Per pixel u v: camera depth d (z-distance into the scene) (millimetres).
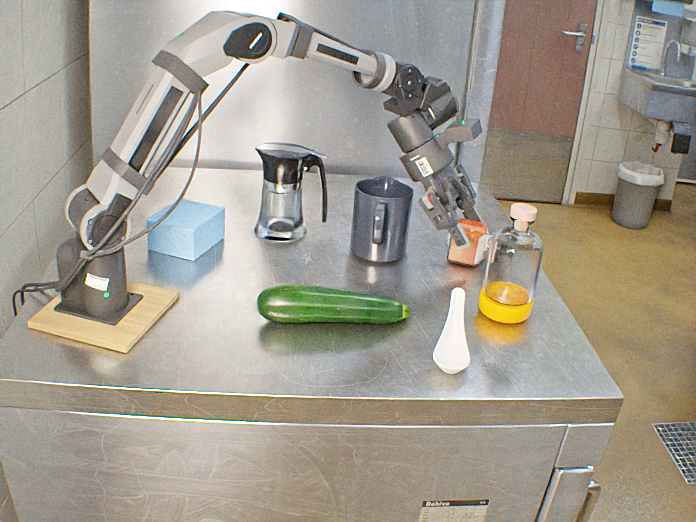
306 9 1300
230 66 1340
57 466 795
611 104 3738
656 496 1871
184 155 1416
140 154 798
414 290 1010
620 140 3840
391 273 1052
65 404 753
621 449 2063
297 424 786
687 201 4328
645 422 2193
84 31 1418
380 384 799
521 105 3714
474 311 969
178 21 1290
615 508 1826
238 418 775
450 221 1036
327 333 888
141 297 899
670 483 1922
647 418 2213
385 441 805
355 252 1086
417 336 899
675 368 2502
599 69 3642
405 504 856
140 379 765
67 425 767
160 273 992
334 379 801
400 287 1014
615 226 3775
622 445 2081
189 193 1276
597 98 3718
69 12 1297
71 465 795
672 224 3904
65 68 1318
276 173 1077
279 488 829
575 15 3498
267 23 808
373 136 1427
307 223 1194
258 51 817
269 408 772
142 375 772
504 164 3863
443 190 1055
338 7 1302
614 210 3816
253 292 966
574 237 3573
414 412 788
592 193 3976
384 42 1340
